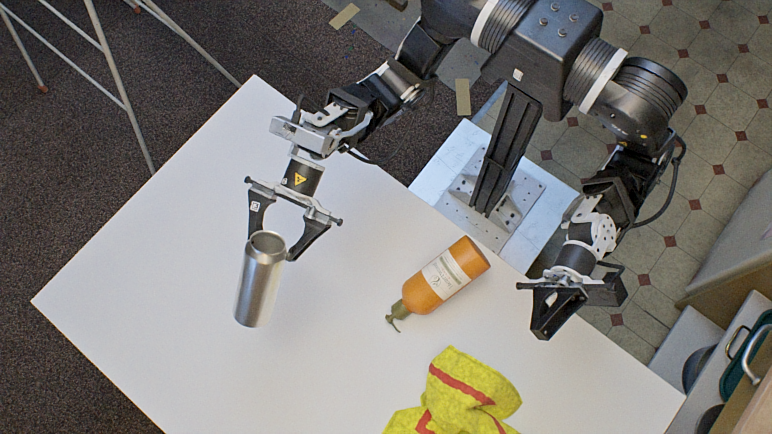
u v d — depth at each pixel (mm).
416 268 1283
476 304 1256
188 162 1369
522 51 858
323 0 2346
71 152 2154
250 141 1383
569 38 833
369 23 2309
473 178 1543
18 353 1926
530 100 988
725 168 2098
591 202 965
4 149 2162
